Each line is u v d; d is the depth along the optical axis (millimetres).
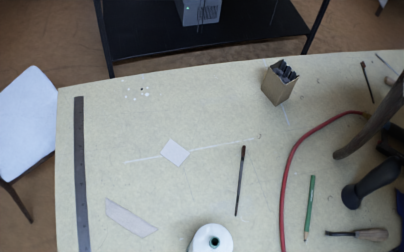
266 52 2098
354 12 2523
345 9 2526
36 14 2181
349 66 958
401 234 660
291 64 932
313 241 650
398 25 2542
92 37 2060
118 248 616
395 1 2802
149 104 812
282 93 790
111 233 631
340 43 2247
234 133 785
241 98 845
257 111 826
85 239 616
